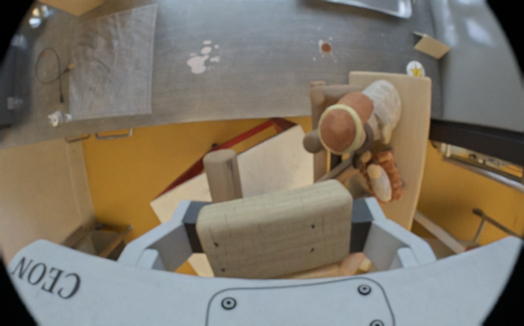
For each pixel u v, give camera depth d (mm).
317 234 79
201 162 1015
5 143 515
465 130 438
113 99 499
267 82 498
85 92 493
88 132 515
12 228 745
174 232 85
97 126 512
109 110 504
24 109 494
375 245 83
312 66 491
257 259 80
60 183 1246
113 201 1571
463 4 329
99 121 510
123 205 1577
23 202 871
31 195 949
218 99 505
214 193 86
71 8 392
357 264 156
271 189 569
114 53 476
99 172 1527
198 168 945
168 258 84
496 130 333
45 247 58
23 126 505
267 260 81
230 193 86
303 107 509
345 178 156
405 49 477
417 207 1592
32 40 448
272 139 546
